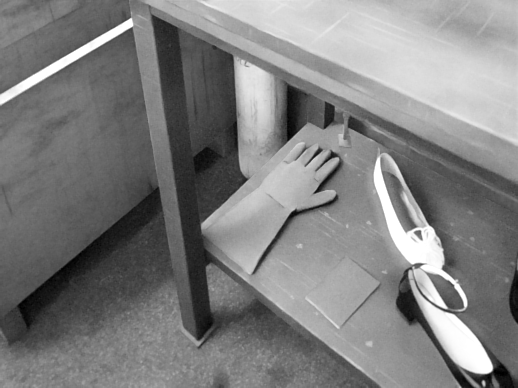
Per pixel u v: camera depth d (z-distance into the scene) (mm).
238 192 1219
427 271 1029
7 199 1085
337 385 1129
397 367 903
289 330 1229
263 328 1236
